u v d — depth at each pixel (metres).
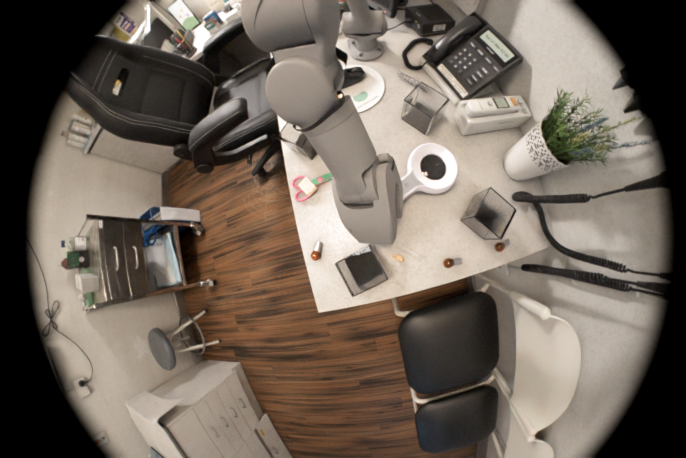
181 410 0.677
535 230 0.375
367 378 1.163
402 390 1.122
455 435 0.601
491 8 0.238
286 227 1.256
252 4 0.076
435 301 1.101
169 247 1.114
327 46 0.117
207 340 1.395
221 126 0.473
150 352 0.948
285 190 1.260
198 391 0.891
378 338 1.155
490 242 0.398
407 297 1.130
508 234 0.390
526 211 0.380
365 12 0.283
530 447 0.324
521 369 0.439
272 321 1.274
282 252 1.260
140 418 0.503
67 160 0.495
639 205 0.122
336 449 1.197
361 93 0.446
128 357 0.761
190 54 0.597
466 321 0.624
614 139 0.132
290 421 1.264
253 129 0.692
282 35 0.103
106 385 0.522
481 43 0.286
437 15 0.359
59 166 0.441
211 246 1.370
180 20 0.525
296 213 0.474
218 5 0.557
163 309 1.200
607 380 0.165
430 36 0.414
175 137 0.515
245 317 1.314
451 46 0.341
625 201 0.149
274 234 1.270
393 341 1.139
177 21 0.521
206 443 0.675
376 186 0.239
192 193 1.422
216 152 0.689
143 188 1.191
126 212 1.012
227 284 1.341
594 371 0.209
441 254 0.419
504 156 0.381
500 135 0.389
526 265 0.403
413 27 0.413
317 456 1.227
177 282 1.103
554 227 0.358
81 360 0.433
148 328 1.007
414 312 0.692
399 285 0.434
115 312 0.781
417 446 1.085
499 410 0.697
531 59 0.236
